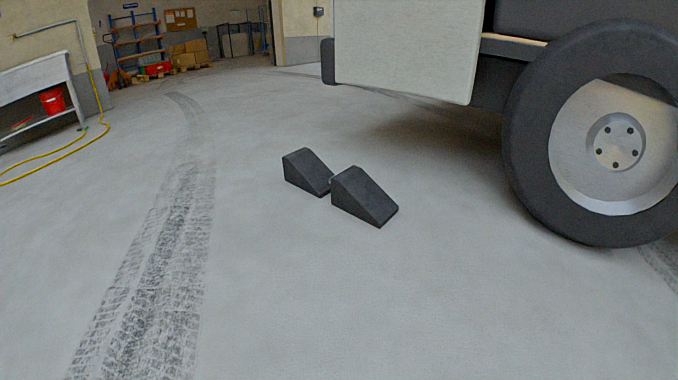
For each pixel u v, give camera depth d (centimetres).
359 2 75.9
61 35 183.7
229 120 173.7
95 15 533.3
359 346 46.9
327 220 80.4
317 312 53.7
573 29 44.6
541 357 39.8
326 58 96.2
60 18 174.5
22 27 144.1
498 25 57.3
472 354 43.3
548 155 61.1
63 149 153.6
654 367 28.4
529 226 74.2
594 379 32.6
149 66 473.0
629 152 46.5
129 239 71.9
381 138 137.1
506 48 58.6
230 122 169.5
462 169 107.2
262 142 135.8
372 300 56.0
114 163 122.7
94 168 118.8
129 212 84.2
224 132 152.6
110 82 425.5
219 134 150.0
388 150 123.8
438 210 83.3
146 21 662.1
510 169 71.4
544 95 55.2
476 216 79.9
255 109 195.2
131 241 71.2
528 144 63.5
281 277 61.9
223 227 77.8
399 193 92.3
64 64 170.6
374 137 138.3
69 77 179.6
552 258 61.9
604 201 57.5
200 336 47.6
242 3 886.3
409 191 93.3
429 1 62.1
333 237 73.9
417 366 42.6
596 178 57.0
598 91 48.7
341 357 45.0
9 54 143.8
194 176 106.2
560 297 50.9
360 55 85.8
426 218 80.0
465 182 98.0
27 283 51.2
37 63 148.7
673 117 35.7
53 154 146.6
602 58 41.2
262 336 48.6
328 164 112.2
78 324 44.8
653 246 58.5
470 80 66.0
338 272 63.1
